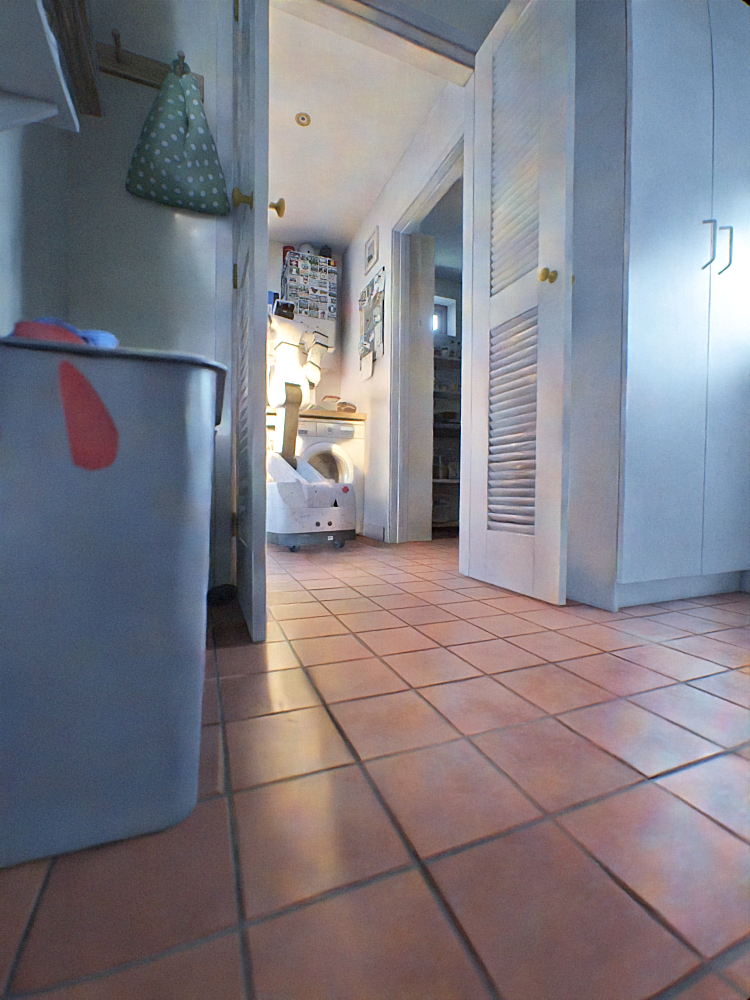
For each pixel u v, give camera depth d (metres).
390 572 1.790
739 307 1.349
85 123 1.167
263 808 0.452
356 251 3.377
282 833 0.419
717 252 1.300
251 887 0.361
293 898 0.352
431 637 0.997
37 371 0.353
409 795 0.474
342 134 2.440
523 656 0.882
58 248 1.083
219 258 1.294
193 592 0.415
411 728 0.611
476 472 1.623
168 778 0.414
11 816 0.371
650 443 1.213
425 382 2.921
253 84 0.920
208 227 1.291
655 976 0.293
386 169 2.706
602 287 1.238
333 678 0.774
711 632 1.042
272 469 2.643
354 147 2.533
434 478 3.879
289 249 3.448
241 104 1.211
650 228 1.188
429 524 2.966
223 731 0.601
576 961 0.304
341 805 0.458
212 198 1.224
